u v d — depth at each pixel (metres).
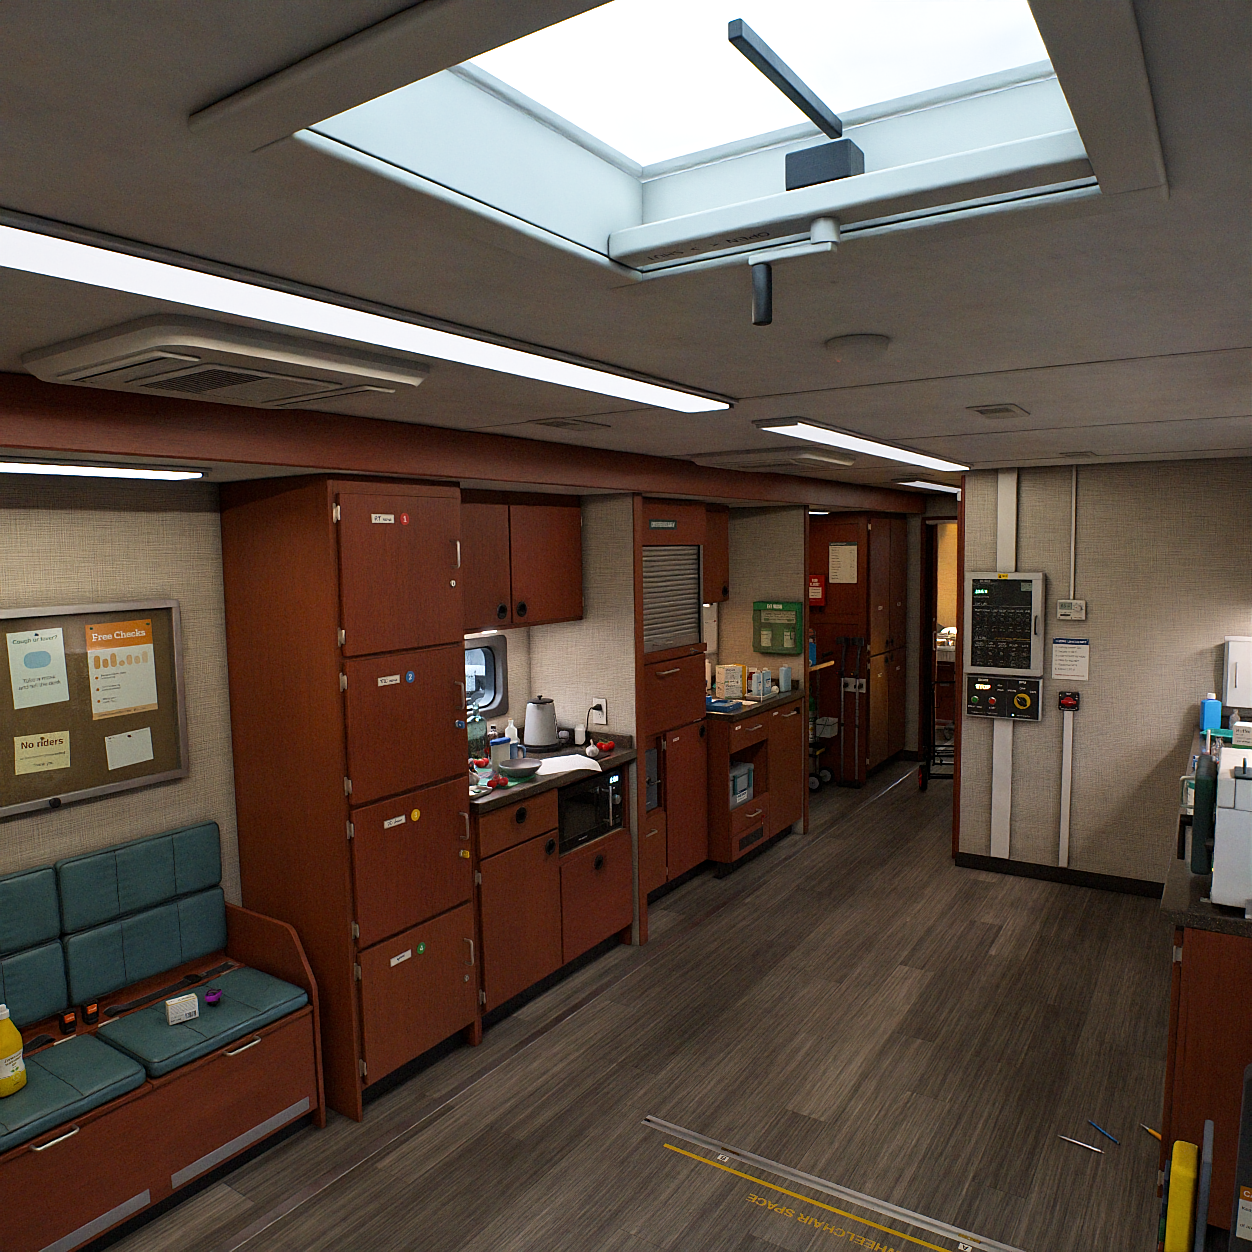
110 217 1.012
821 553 6.903
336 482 2.730
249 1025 2.616
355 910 2.832
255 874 3.062
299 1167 2.656
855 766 6.797
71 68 0.692
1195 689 4.400
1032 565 4.769
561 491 3.851
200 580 2.963
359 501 2.779
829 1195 2.515
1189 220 1.071
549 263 1.178
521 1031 3.429
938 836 5.633
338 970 2.860
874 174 1.002
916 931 4.257
